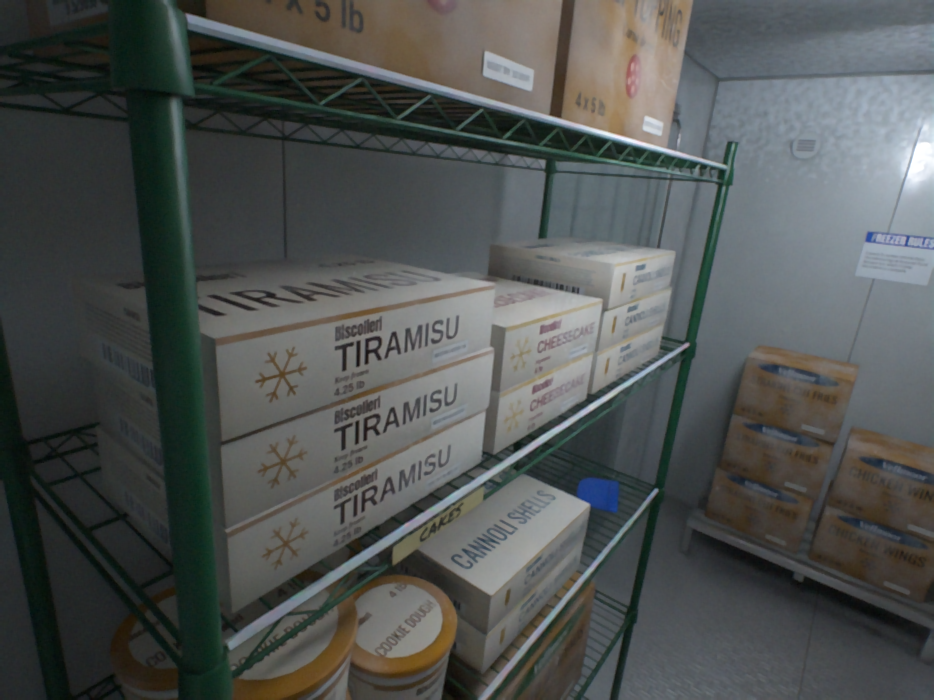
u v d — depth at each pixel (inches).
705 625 90.00
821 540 94.48
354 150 39.93
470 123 24.65
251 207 34.59
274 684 19.82
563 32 23.14
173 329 11.49
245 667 15.96
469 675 37.91
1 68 18.01
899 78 88.28
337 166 39.08
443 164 48.03
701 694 77.47
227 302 17.12
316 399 16.89
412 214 46.45
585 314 31.79
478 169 52.17
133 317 16.34
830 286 99.48
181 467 12.44
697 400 118.29
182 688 14.40
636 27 27.66
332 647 21.54
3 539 28.16
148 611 29.01
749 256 106.68
